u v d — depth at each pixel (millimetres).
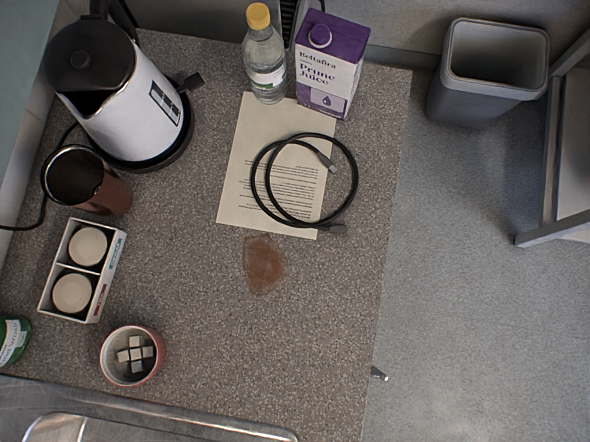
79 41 622
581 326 1637
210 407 738
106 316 768
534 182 1744
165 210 803
